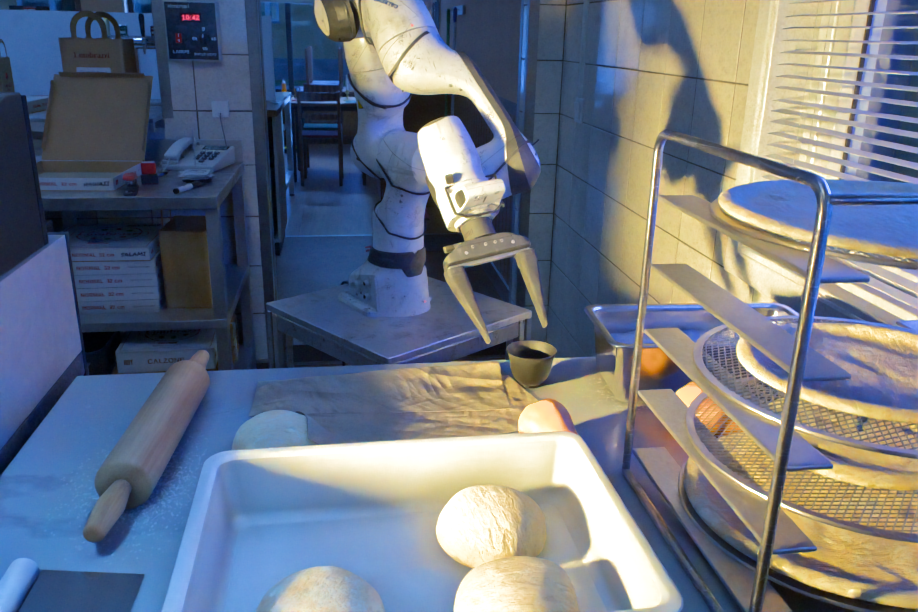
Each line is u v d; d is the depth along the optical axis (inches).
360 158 65.60
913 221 27.45
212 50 110.31
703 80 73.60
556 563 30.49
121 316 98.79
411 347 60.65
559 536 32.14
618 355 42.74
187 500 34.15
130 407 42.37
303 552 30.80
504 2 162.56
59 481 35.35
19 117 41.54
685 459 38.39
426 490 33.70
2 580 27.46
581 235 113.09
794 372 22.40
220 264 96.44
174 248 99.42
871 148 64.96
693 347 32.34
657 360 42.74
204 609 26.31
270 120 209.29
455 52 51.87
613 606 28.05
